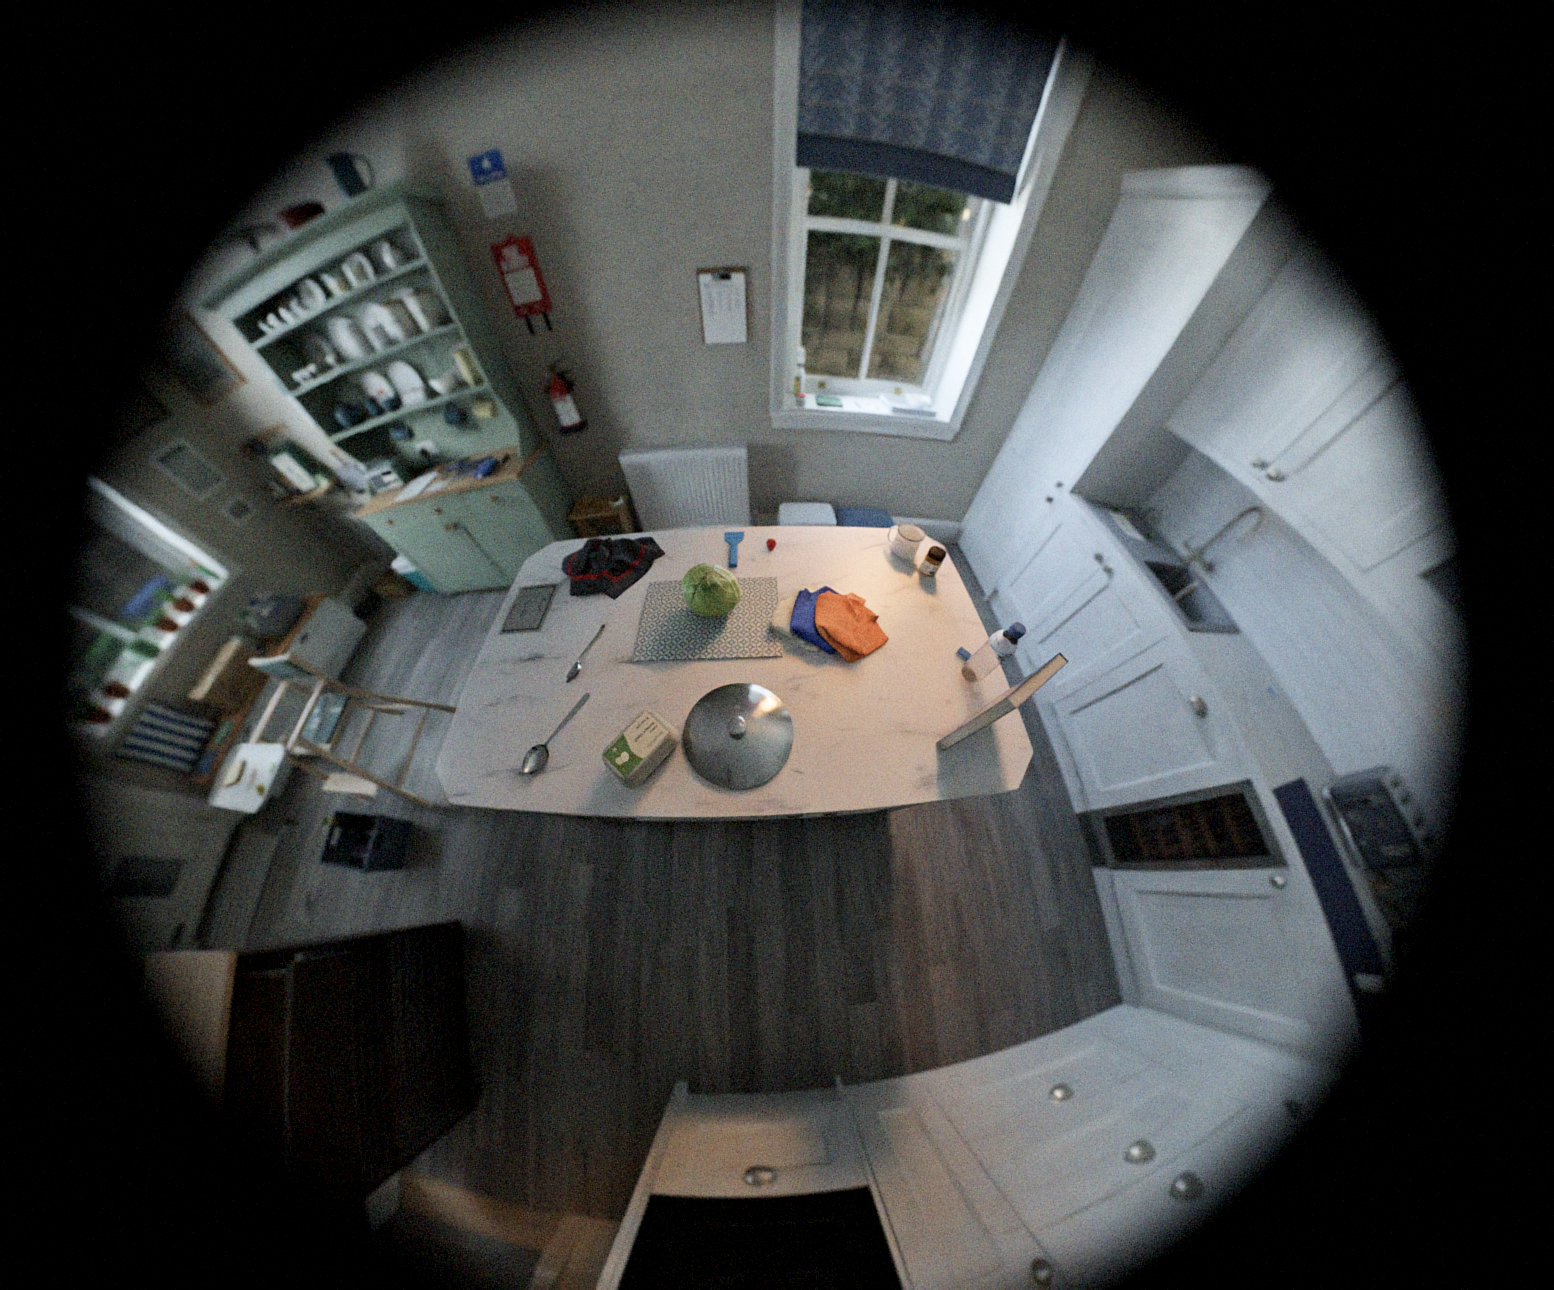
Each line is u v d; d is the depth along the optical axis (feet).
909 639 2.660
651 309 3.673
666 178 2.321
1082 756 4.372
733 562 3.026
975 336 3.995
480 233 2.397
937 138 1.997
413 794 4.510
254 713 3.769
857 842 4.476
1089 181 1.901
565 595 2.885
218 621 3.553
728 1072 2.960
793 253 3.552
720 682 2.435
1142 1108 1.422
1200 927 2.283
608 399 4.784
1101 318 2.919
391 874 3.807
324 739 3.098
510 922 3.713
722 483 6.128
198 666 3.211
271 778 2.235
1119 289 2.524
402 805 4.393
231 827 3.522
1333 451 1.370
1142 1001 2.671
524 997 3.231
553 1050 2.931
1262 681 2.507
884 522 6.622
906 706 2.351
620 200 2.456
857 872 4.265
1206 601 3.300
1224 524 3.038
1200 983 2.097
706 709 2.247
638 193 2.421
